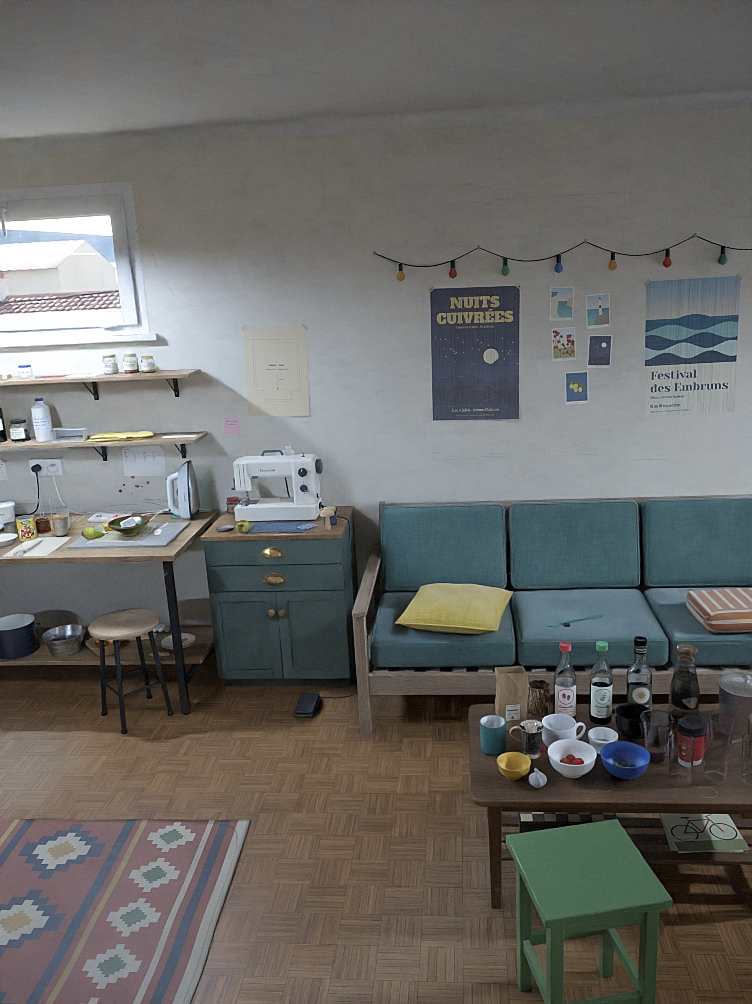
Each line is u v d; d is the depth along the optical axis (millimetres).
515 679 2667
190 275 3869
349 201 3721
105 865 2771
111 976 2325
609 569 3795
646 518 3802
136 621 3617
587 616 3564
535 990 2216
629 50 2730
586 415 3881
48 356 4031
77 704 3865
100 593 4345
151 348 3977
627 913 1883
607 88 3316
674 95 3474
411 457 4007
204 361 3971
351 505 4098
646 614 3537
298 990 2254
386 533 3908
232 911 2549
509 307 3781
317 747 3410
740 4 2289
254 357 3944
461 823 2897
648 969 1961
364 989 2247
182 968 2337
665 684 3312
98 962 2377
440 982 2256
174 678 4069
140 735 3571
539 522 3836
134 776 3275
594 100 3502
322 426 4005
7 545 3727
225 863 2749
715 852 2488
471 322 3814
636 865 2007
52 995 2274
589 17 2337
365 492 4074
